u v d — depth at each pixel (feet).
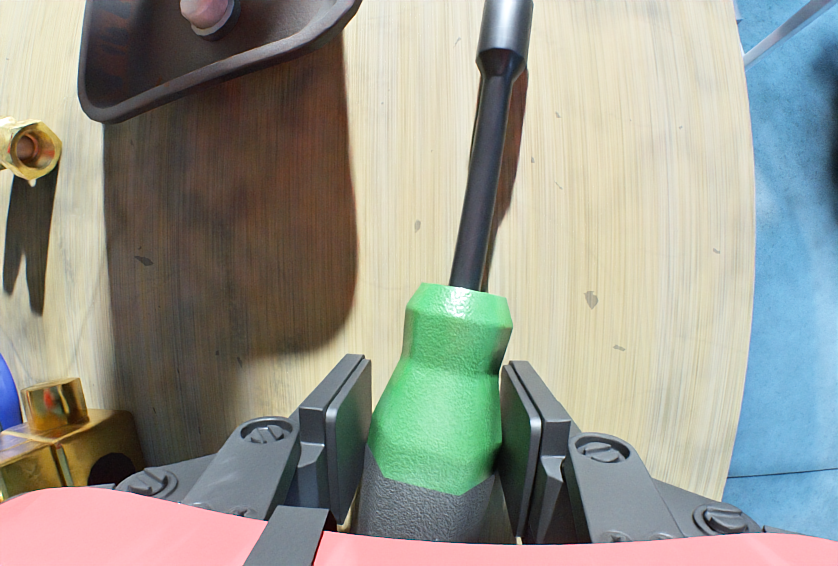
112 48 0.356
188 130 0.414
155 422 0.461
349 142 0.372
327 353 0.394
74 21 0.458
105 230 0.457
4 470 0.280
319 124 0.377
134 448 0.454
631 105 0.311
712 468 0.316
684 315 0.316
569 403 0.345
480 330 0.263
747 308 0.300
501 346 0.289
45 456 0.328
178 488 0.164
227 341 0.421
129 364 0.463
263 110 0.390
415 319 0.290
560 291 0.340
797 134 2.505
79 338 0.487
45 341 0.512
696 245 0.308
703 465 0.318
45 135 0.440
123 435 0.441
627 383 0.332
